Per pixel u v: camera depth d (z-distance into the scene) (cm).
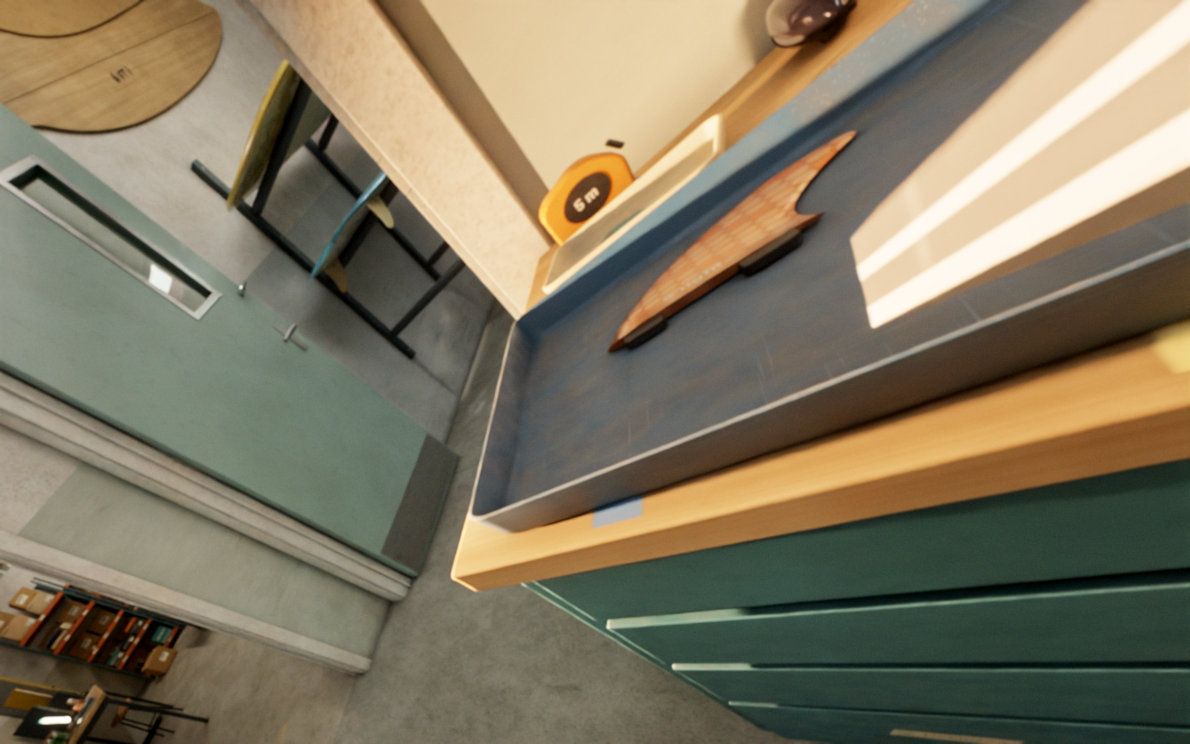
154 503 128.0
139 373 118.0
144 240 125.4
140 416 116.1
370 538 157.2
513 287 50.5
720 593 24.0
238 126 179.4
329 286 190.9
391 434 173.8
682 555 21.2
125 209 124.0
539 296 41.0
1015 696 28.3
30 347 103.6
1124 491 12.8
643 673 83.4
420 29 34.5
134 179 145.7
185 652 475.3
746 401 17.3
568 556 21.5
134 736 370.4
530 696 100.4
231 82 182.1
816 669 31.7
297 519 157.4
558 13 32.3
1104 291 9.3
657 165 32.0
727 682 39.3
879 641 25.2
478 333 265.1
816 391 12.7
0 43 127.1
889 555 17.8
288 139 145.8
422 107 38.0
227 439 130.2
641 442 20.5
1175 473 11.9
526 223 44.4
